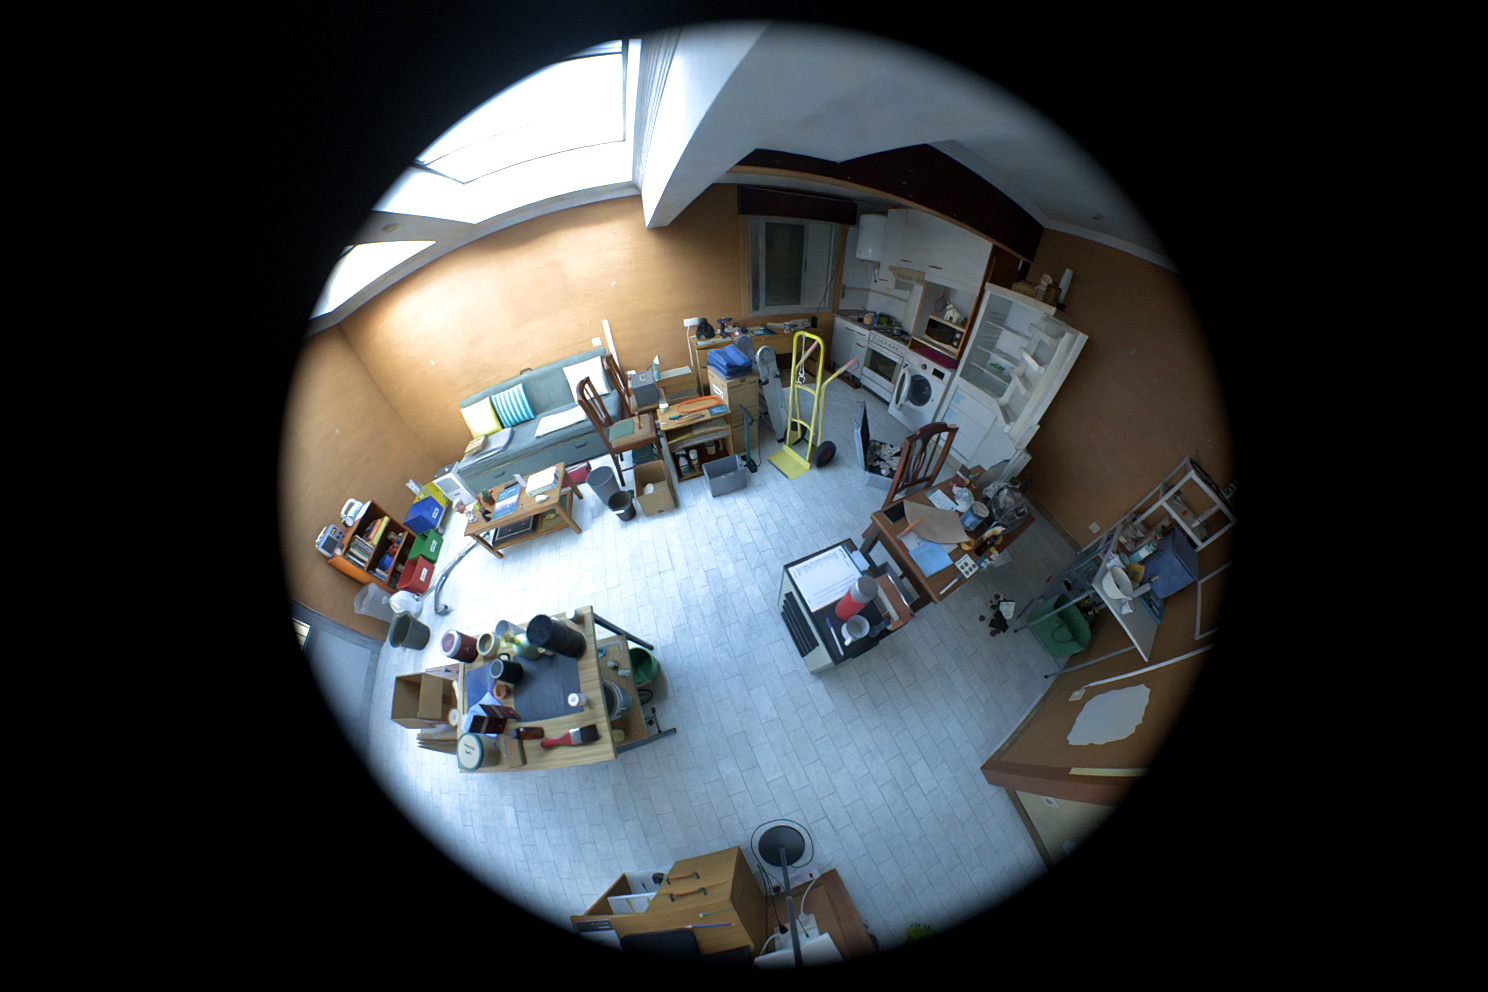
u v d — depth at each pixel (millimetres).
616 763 956
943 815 705
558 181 1075
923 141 369
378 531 1194
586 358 2392
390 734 623
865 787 885
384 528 1264
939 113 227
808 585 1053
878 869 570
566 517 1775
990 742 913
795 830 754
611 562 1786
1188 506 670
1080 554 1560
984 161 618
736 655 1398
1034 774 535
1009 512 989
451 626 1308
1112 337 955
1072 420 1494
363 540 1027
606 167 1146
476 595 1511
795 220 2208
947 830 642
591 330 2359
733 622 1529
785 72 151
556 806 729
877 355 3071
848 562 1115
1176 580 521
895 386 2854
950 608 1504
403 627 1086
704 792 898
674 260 2183
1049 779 452
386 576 1189
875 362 3146
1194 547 563
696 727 1127
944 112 217
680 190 833
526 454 2154
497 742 485
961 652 1303
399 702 499
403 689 553
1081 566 1393
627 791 862
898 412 2881
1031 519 1070
